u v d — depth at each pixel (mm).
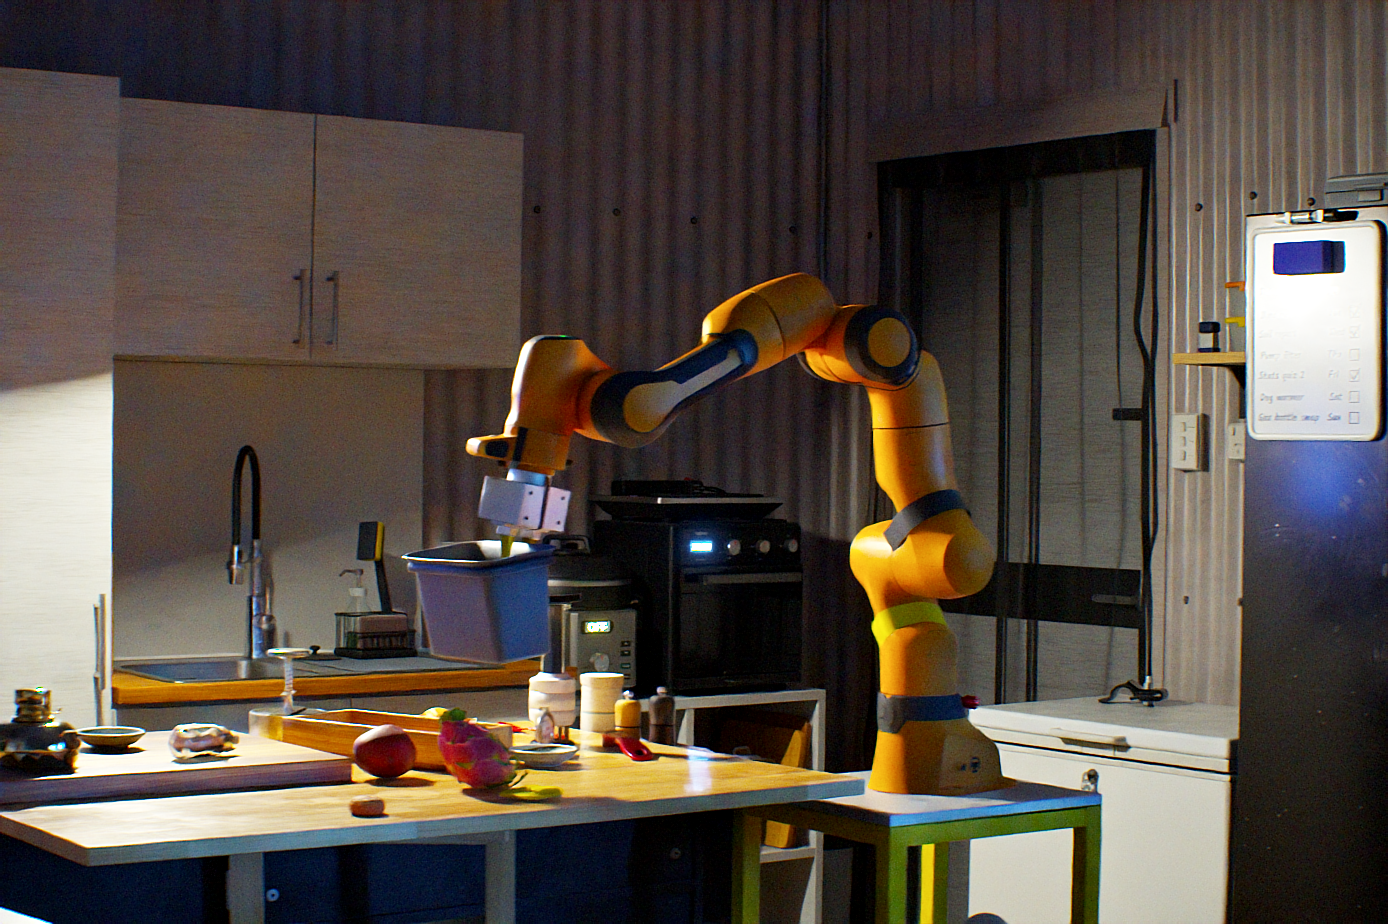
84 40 4863
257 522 5014
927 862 3720
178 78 4985
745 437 5912
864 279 5945
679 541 5335
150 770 3004
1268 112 4915
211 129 4684
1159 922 4420
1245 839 4096
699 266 5830
